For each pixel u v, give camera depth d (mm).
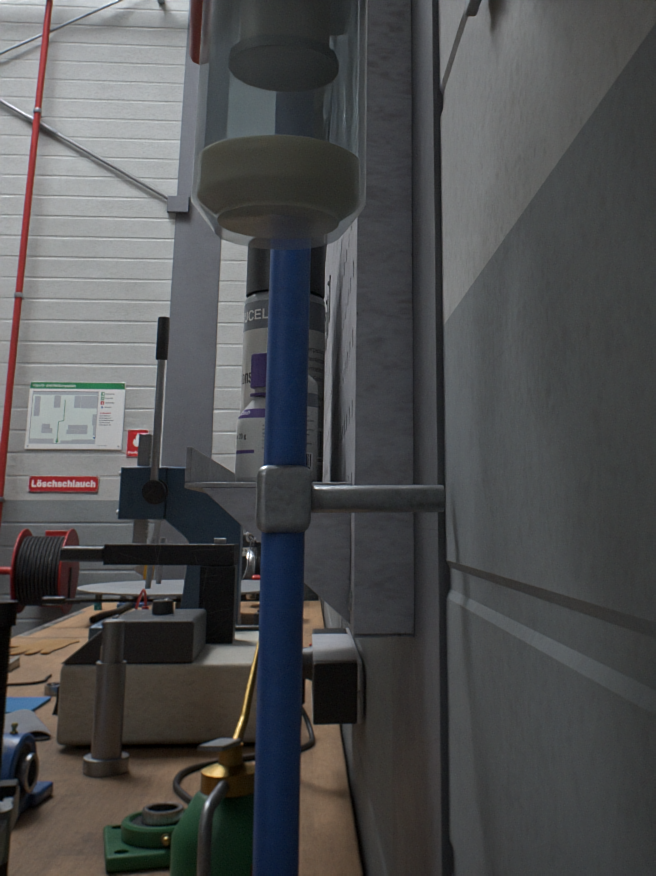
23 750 925
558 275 219
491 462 294
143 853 771
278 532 355
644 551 158
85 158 4726
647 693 158
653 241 158
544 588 225
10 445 4344
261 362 579
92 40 4887
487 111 314
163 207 4704
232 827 605
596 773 181
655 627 154
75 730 1167
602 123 188
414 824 446
